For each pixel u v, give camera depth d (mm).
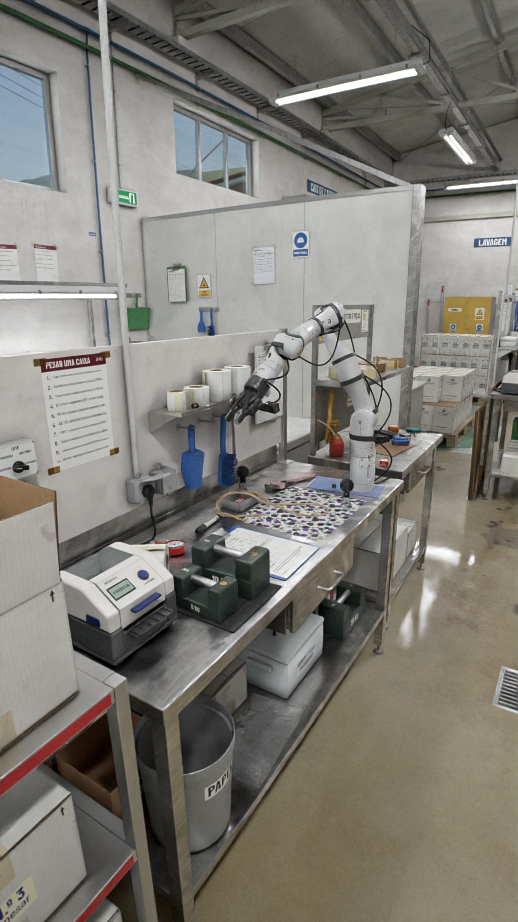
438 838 1522
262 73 6105
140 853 982
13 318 3892
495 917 1304
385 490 2037
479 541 3482
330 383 2357
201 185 5488
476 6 5503
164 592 1144
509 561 3205
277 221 4110
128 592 1069
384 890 1381
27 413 1238
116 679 873
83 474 1414
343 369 1919
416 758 1808
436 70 5621
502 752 1822
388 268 3744
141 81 4571
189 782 1164
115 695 858
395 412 3997
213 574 1317
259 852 1491
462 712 2014
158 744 1014
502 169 9267
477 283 9998
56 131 4009
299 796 1671
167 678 1016
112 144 1302
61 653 797
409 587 2928
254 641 1827
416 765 1780
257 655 1796
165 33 4715
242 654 1835
